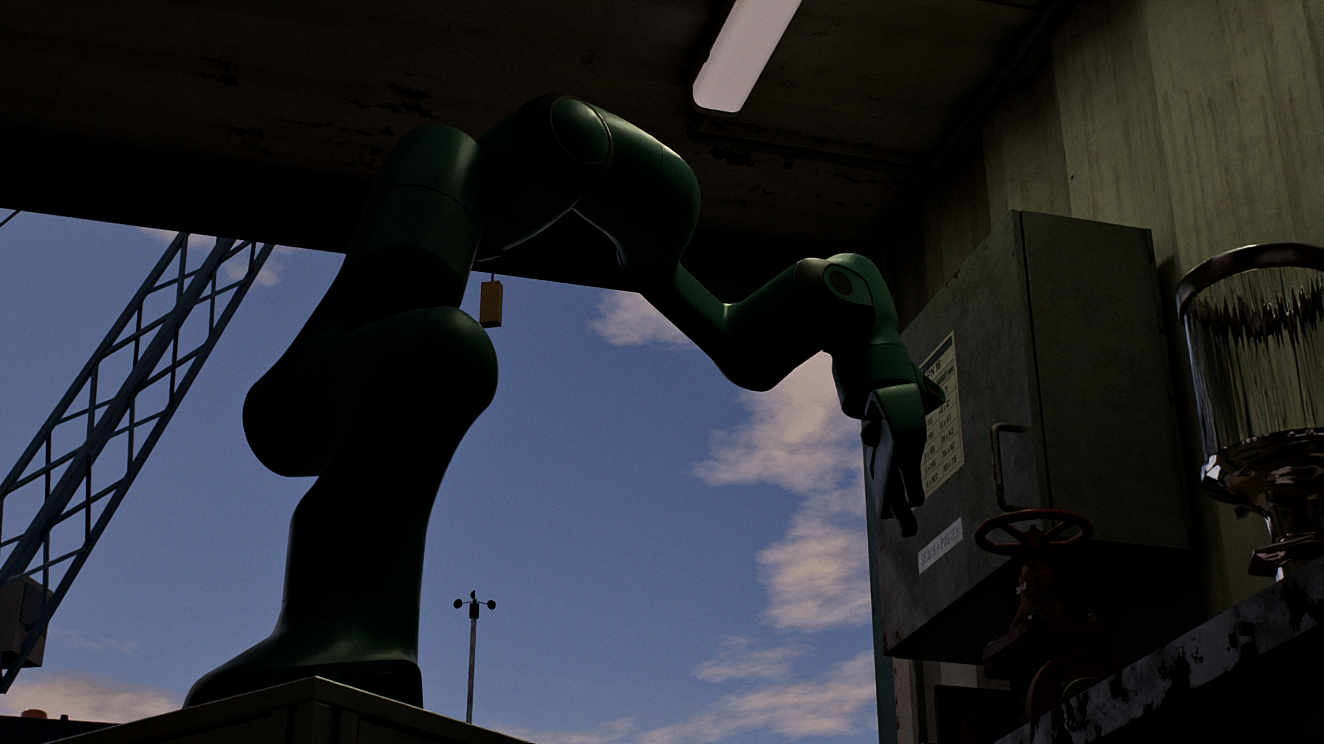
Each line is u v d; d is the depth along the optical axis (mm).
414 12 3076
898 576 2819
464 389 1455
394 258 1566
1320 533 1299
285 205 3453
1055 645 1962
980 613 2646
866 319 1971
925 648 2799
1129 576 2502
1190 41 2615
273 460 1551
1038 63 3154
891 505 1977
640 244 1863
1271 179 2412
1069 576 2502
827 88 3277
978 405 2607
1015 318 2522
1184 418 2551
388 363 1454
